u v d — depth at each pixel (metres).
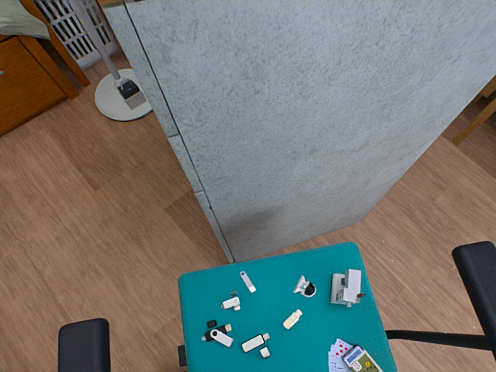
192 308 0.453
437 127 0.499
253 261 0.484
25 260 0.911
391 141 0.488
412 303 0.898
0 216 0.955
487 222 0.990
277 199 0.549
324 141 0.413
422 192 1.020
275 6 0.213
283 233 0.780
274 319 0.451
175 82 0.242
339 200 0.684
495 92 1.170
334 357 0.435
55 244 0.930
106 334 0.259
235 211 0.533
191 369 0.427
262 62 0.254
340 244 0.497
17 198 0.976
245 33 0.224
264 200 0.532
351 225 0.975
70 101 1.106
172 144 0.312
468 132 1.016
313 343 0.441
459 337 0.328
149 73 0.228
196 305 0.455
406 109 0.409
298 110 0.330
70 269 0.906
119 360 0.828
